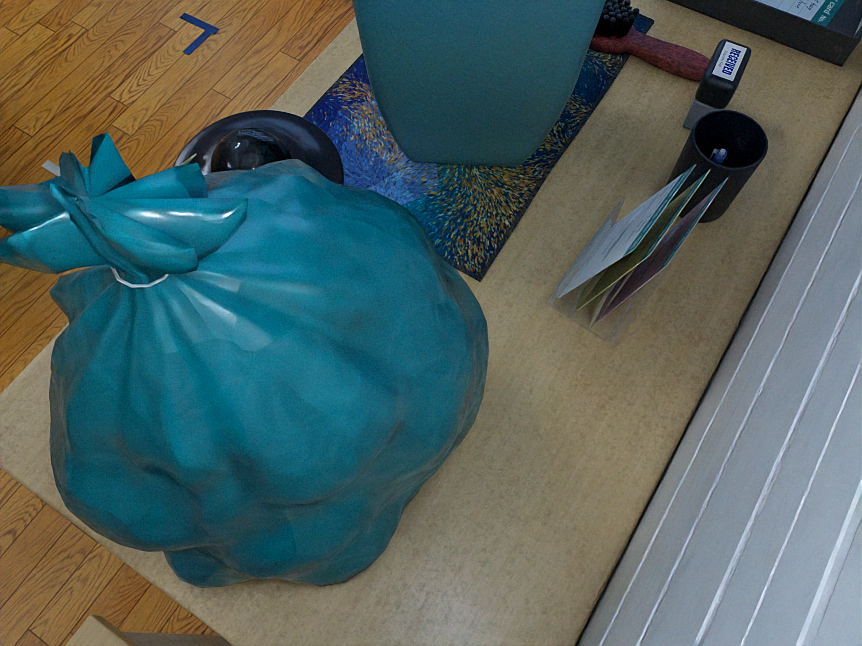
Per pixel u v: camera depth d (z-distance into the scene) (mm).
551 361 676
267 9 2134
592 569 598
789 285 576
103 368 347
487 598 589
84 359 355
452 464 635
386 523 534
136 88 2008
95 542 1495
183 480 366
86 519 416
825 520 264
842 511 255
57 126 1952
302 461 383
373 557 535
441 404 464
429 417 457
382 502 507
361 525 495
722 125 698
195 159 673
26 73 2031
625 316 695
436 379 457
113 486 402
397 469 472
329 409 378
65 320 1708
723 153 621
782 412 395
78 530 1505
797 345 446
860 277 401
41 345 1682
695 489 491
